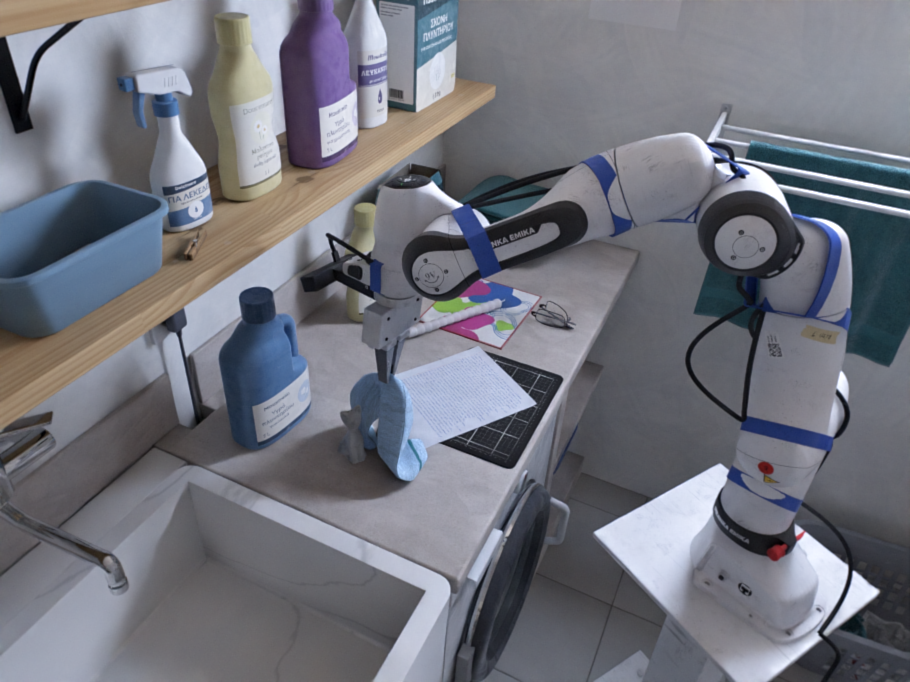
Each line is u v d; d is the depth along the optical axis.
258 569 1.261
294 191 1.157
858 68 1.531
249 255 1.016
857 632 2.014
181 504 1.219
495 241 0.927
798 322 0.916
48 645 1.028
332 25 1.150
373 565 1.094
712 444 2.191
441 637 1.095
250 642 1.194
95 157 1.009
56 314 0.803
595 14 1.708
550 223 0.910
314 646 1.193
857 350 1.652
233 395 1.211
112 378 1.159
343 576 1.146
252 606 1.248
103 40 0.968
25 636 0.984
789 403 0.949
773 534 1.106
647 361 2.142
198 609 1.239
